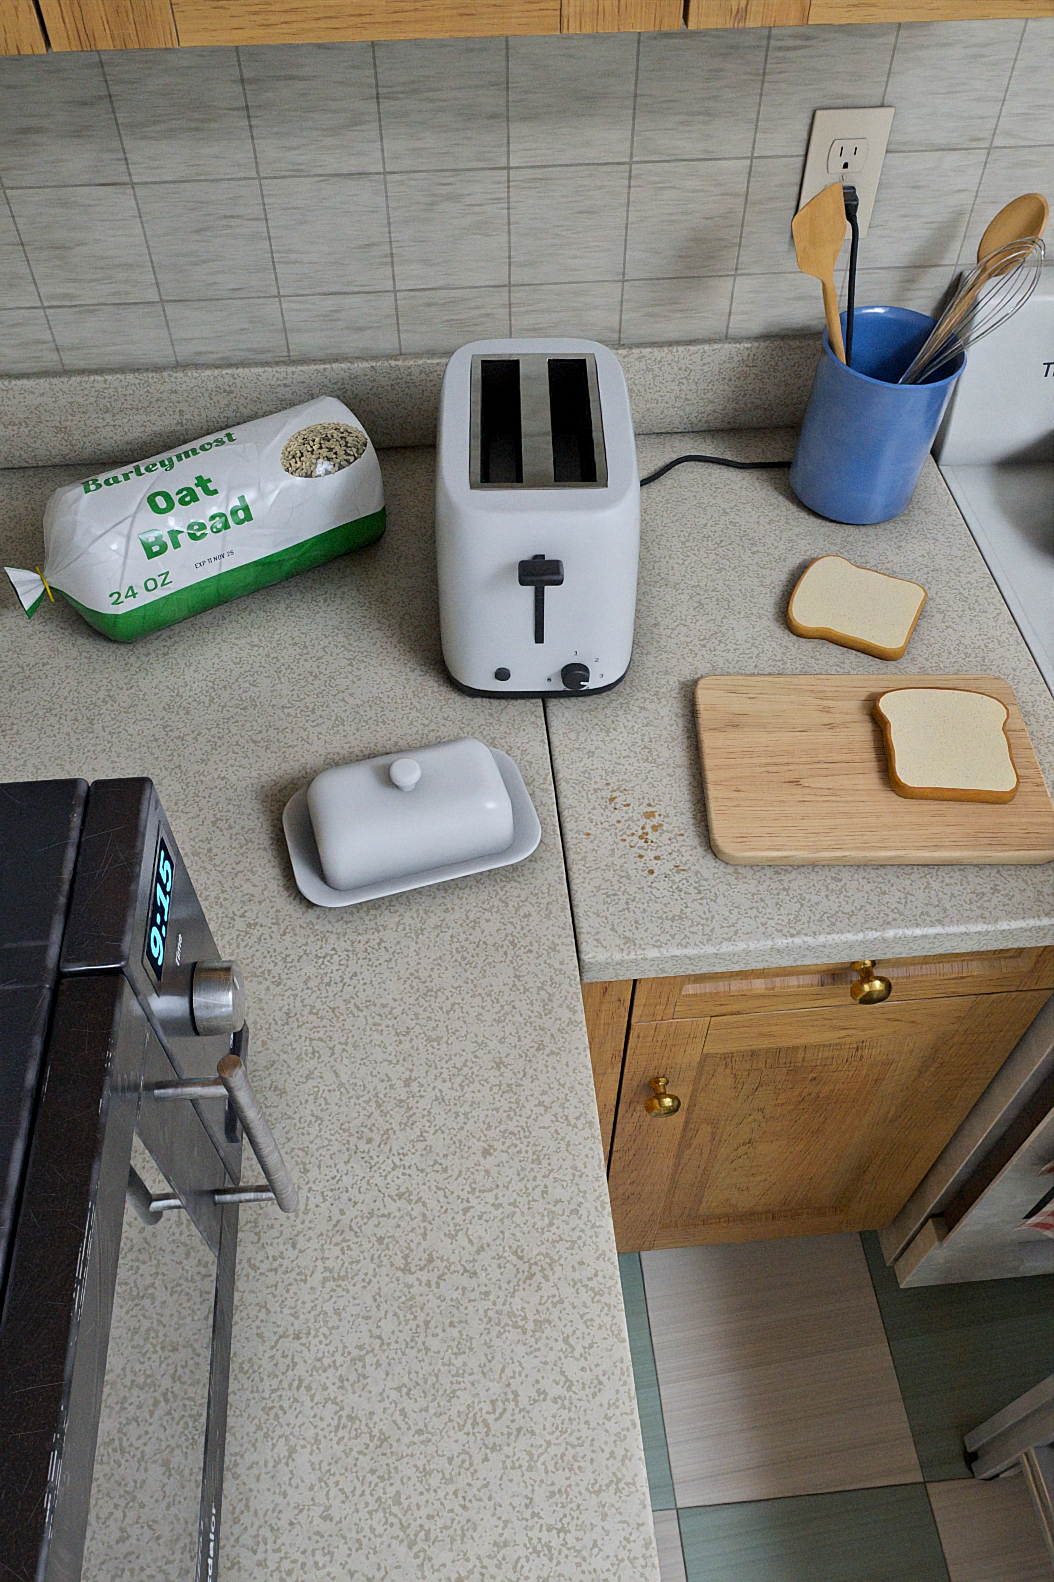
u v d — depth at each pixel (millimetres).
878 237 1126
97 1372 454
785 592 1108
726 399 1234
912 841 910
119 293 1101
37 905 547
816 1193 1420
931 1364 1540
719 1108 1204
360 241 1084
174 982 614
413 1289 721
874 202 1099
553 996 845
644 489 1203
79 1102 490
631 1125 1208
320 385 1179
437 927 880
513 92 998
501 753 964
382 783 887
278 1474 660
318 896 879
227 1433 672
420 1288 721
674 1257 1624
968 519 1188
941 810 928
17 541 1152
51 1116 486
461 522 890
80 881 558
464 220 1077
